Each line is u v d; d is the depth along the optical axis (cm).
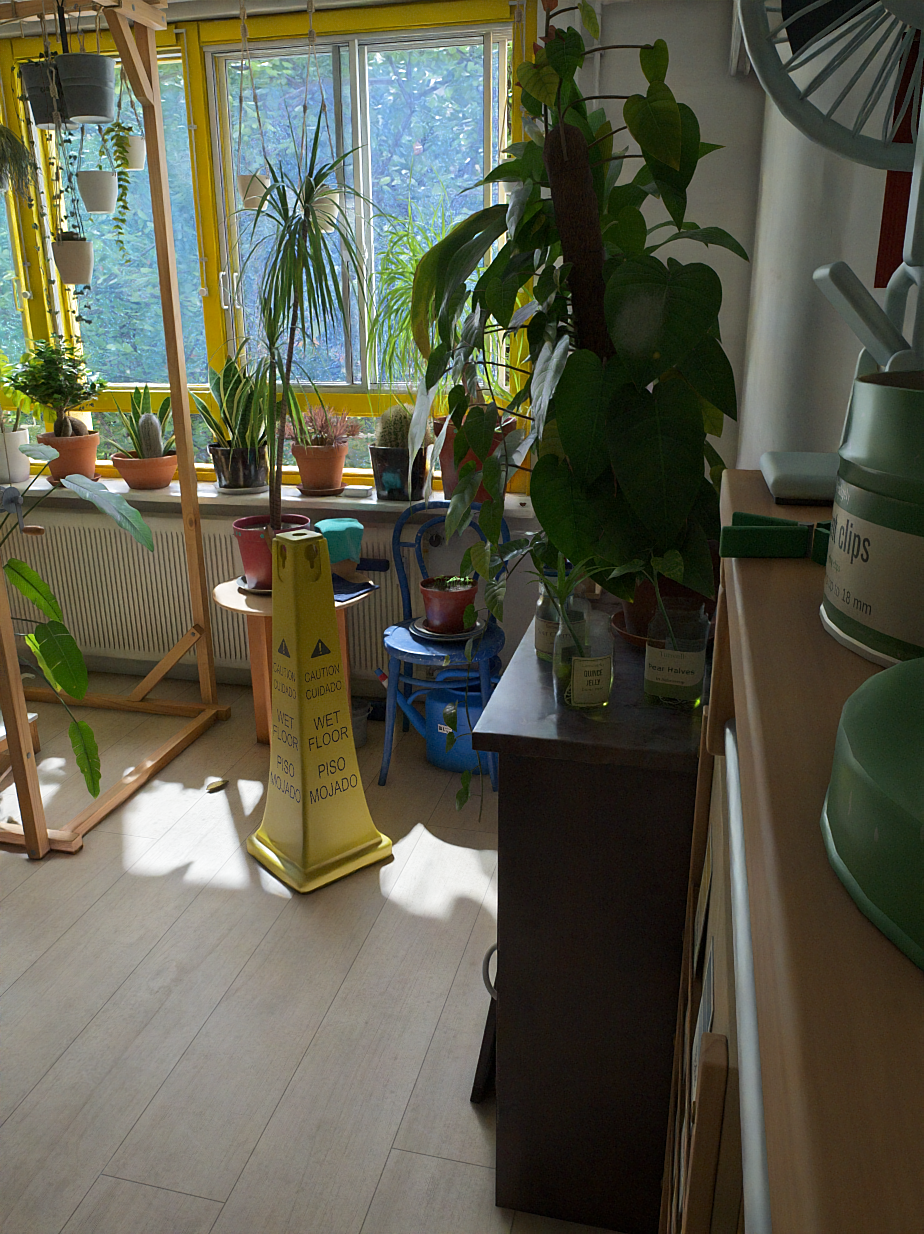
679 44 279.3
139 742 335.2
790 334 152.7
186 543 337.1
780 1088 9.2
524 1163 156.7
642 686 147.4
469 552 152.1
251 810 289.6
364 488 333.3
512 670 154.2
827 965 10.2
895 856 10.4
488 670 293.0
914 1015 9.5
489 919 237.6
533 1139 154.6
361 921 237.1
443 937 230.9
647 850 132.9
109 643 380.0
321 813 251.4
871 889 10.9
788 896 11.4
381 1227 157.9
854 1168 7.8
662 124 130.8
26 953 225.8
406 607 317.1
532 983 144.8
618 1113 148.8
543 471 141.3
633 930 137.6
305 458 331.3
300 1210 160.9
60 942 229.7
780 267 182.2
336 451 324.3
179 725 348.6
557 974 143.2
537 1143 154.7
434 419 321.9
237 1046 197.1
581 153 138.2
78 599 376.5
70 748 330.9
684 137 133.9
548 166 140.1
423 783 305.3
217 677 386.5
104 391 364.8
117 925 236.0
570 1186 156.0
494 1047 191.4
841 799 11.8
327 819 252.9
